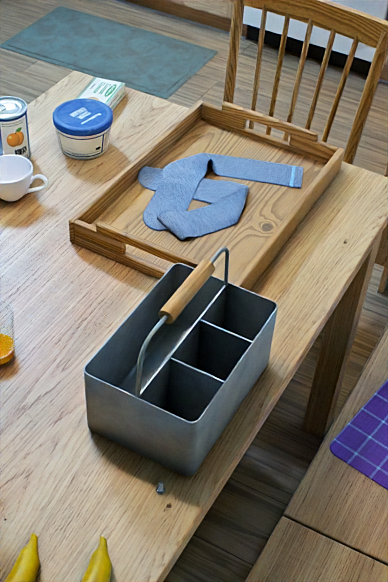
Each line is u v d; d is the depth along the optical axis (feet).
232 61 6.887
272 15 11.094
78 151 5.268
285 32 6.576
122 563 3.385
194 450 3.557
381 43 6.164
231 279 4.576
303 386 7.353
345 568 4.527
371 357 5.652
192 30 11.949
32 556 3.290
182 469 3.656
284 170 5.310
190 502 3.611
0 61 11.028
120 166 5.311
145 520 3.534
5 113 5.039
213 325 3.825
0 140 5.103
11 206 4.965
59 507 3.551
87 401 3.693
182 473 3.677
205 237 4.813
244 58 11.448
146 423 3.567
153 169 5.223
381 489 4.906
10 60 11.059
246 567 6.086
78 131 5.133
